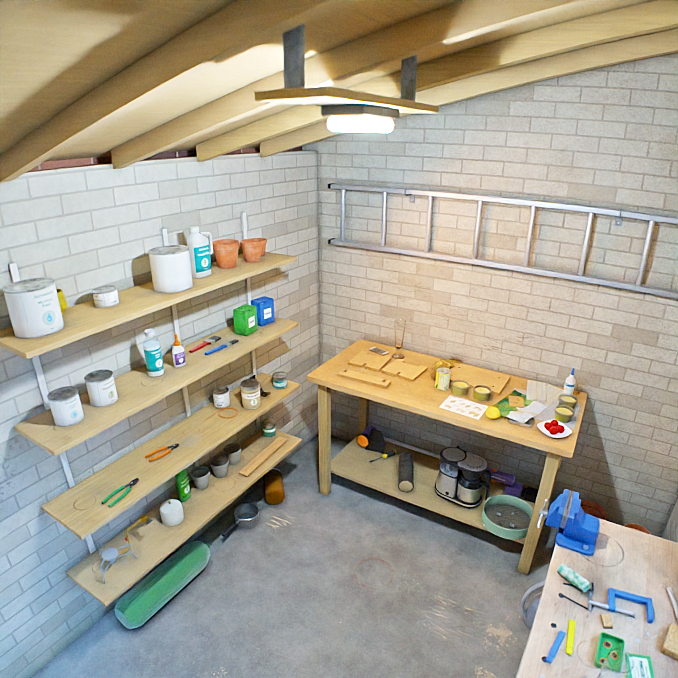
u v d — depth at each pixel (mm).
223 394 2515
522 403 2470
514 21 988
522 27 1278
